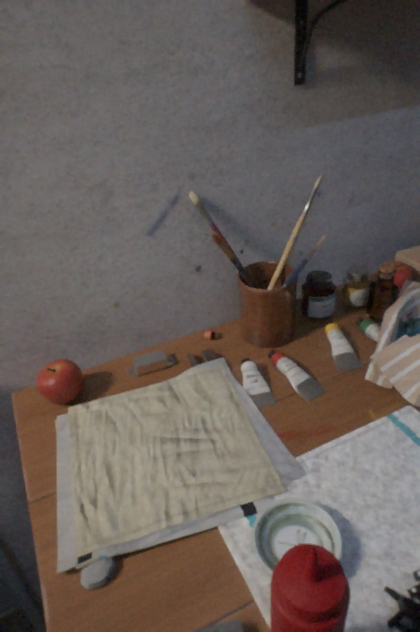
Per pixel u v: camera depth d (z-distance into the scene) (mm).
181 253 780
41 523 569
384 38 752
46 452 659
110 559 515
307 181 822
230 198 770
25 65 562
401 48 775
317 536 520
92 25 572
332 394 716
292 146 774
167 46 619
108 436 669
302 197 834
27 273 685
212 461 621
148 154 677
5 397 769
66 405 733
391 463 603
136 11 585
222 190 757
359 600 473
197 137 696
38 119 595
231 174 750
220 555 523
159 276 784
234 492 576
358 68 758
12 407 785
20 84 569
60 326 750
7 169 608
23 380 769
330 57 727
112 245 720
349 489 576
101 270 733
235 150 733
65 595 499
